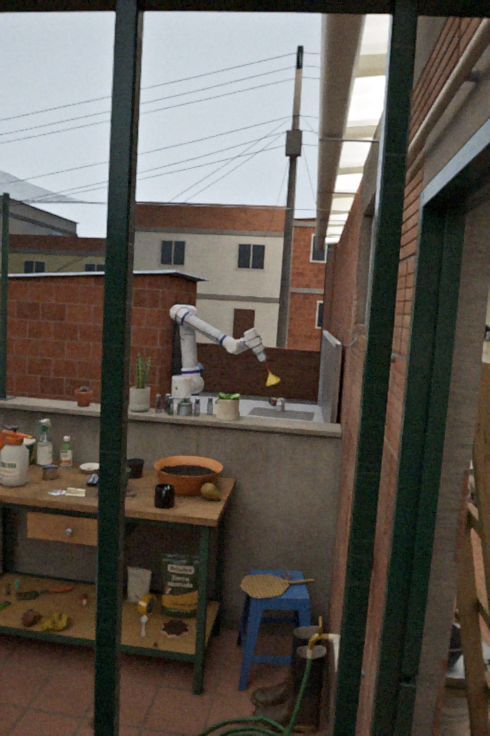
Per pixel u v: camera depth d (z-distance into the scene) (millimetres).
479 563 3911
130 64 212
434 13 217
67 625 2595
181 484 2515
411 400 1059
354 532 222
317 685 2203
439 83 935
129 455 2933
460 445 1090
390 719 1129
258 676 2576
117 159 216
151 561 2978
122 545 239
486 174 764
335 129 1900
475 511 1639
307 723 2227
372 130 2174
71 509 2375
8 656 2600
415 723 1159
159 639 2534
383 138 207
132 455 2931
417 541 1072
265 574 2679
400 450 1078
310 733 2226
